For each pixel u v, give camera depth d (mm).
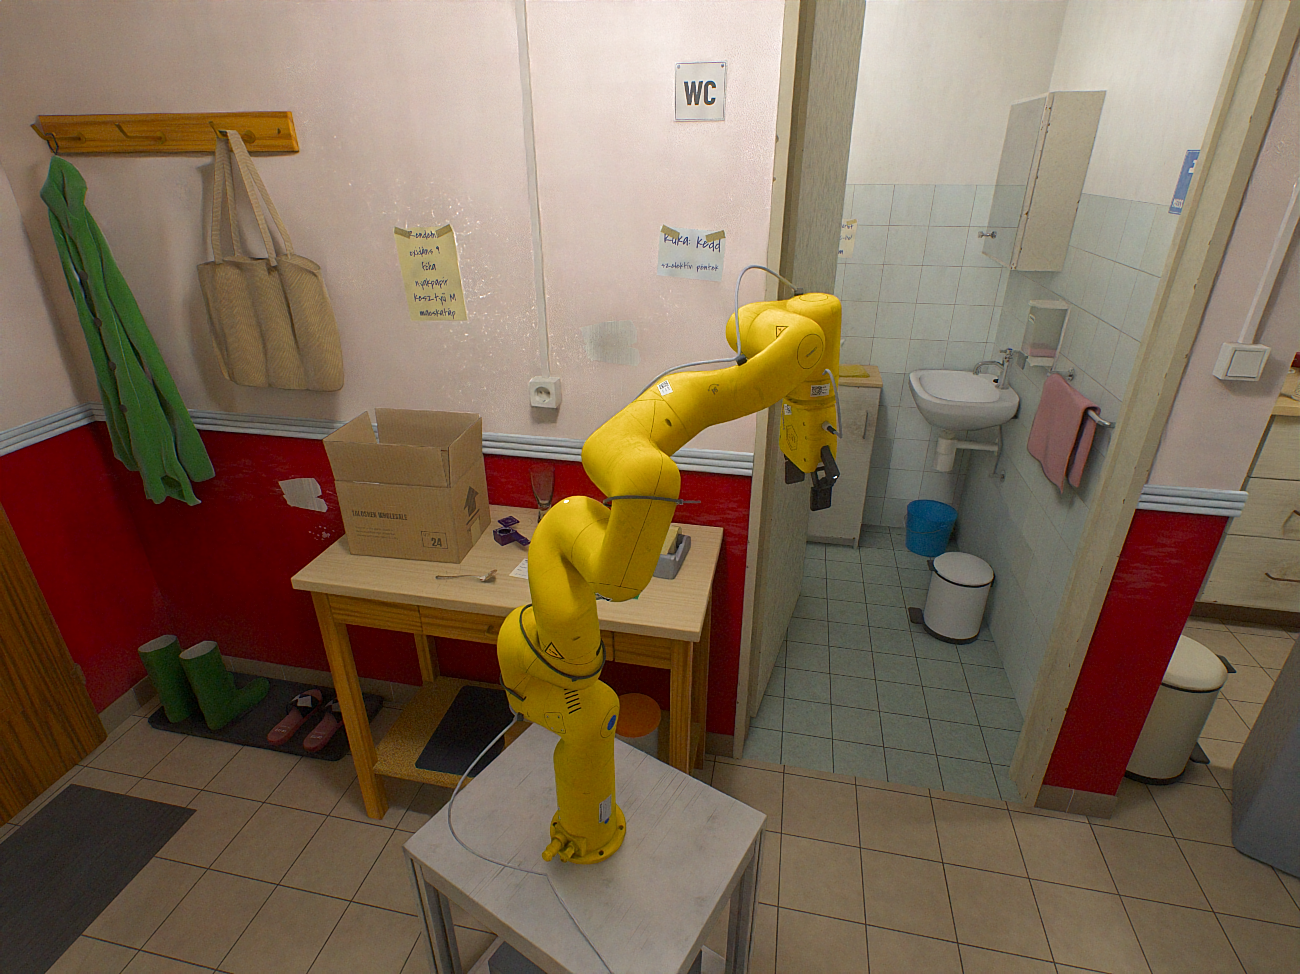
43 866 1730
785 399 984
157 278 1766
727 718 1986
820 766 2009
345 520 1550
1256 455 2302
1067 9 2344
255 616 2225
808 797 1912
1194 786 1940
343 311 1693
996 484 2654
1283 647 2481
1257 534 2396
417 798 1915
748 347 889
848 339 2970
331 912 1628
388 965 1521
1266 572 2444
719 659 1902
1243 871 1711
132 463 1950
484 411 1728
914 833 1810
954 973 1501
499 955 1300
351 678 1659
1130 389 1473
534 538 905
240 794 1929
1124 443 1503
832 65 1627
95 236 1636
